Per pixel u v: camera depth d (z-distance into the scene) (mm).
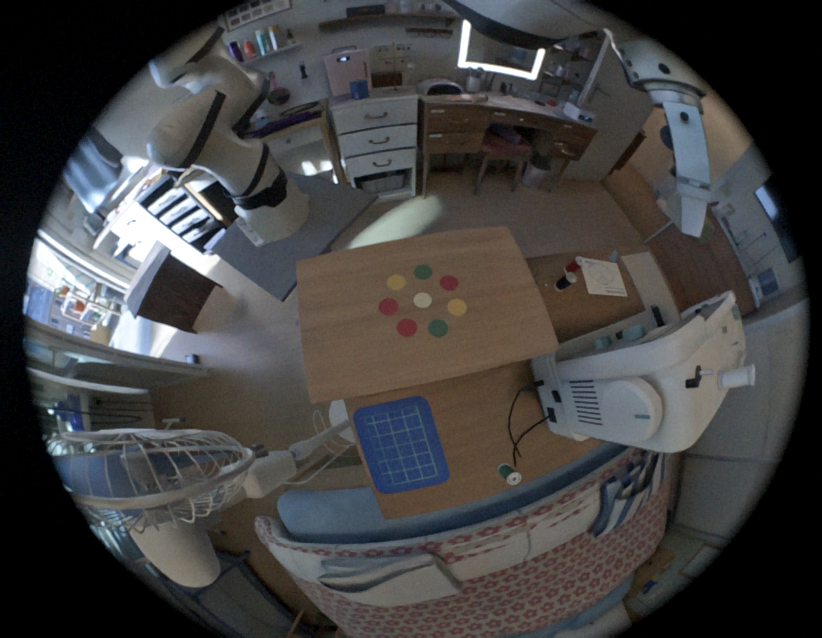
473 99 664
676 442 103
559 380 300
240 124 192
